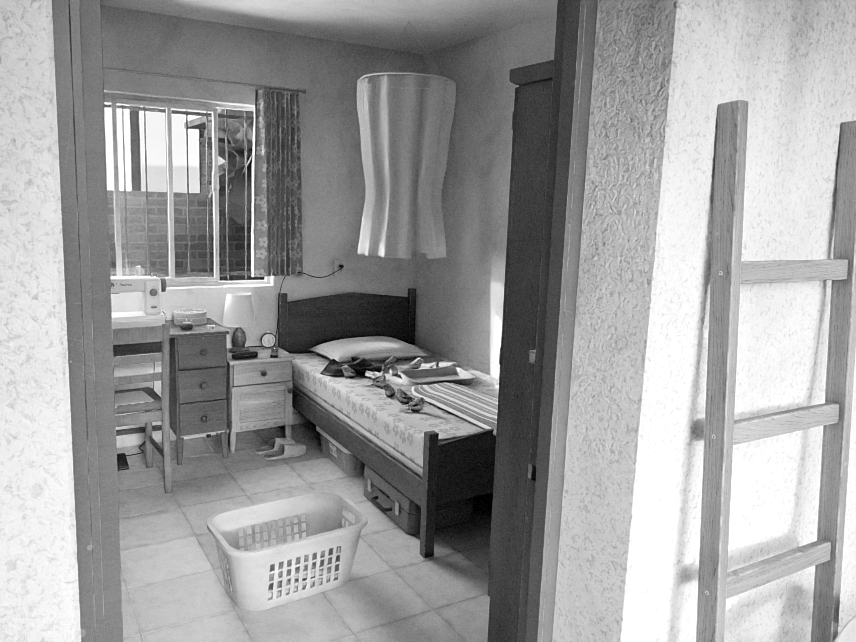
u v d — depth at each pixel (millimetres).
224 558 2827
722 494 1256
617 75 1269
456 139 4550
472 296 4482
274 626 2560
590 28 1301
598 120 1315
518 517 2077
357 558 3061
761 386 1418
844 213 1413
